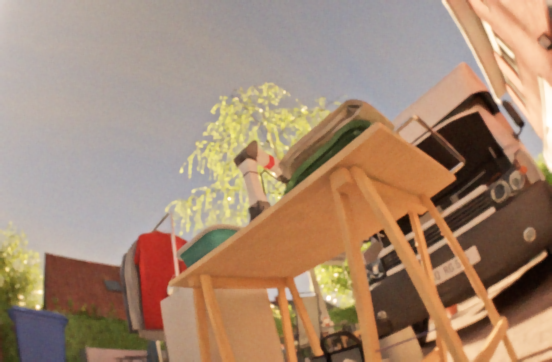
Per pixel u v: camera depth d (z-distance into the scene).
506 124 3.342
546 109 4.796
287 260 1.312
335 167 0.799
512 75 6.104
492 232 1.736
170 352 1.457
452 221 2.121
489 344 0.531
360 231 1.242
